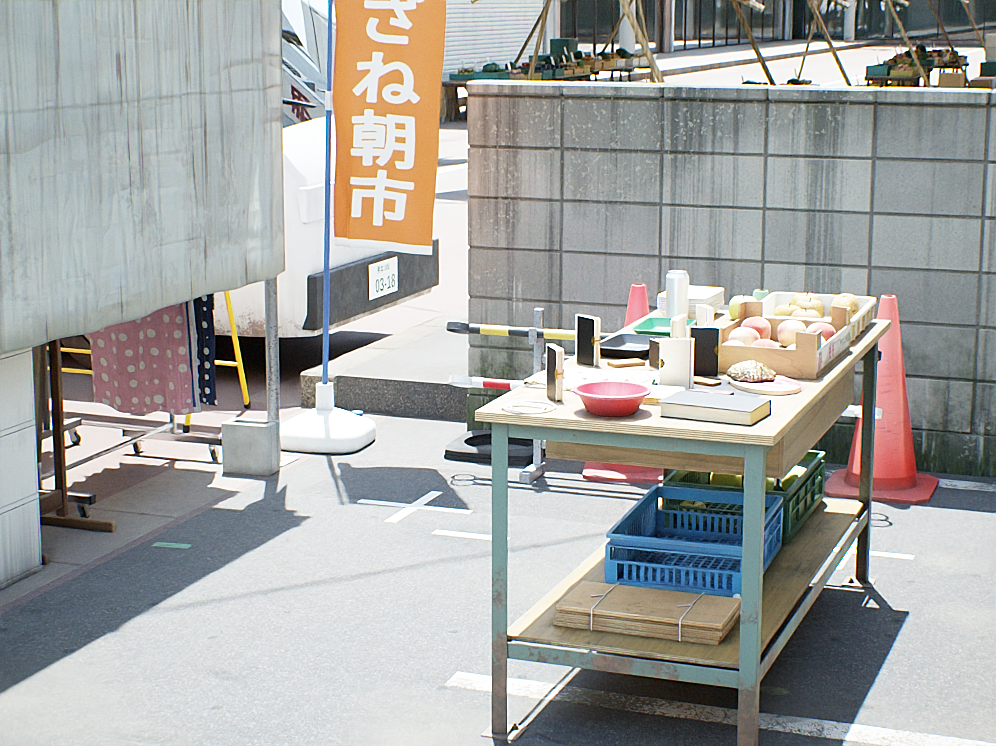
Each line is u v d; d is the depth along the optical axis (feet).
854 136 22.784
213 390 23.288
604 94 23.743
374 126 23.661
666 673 14.347
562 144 24.121
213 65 20.925
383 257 29.817
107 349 23.059
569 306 24.463
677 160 23.608
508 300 24.763
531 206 24.394
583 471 22.981
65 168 18.418
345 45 23.512
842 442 23.515
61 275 18.501
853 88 22.671
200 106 20.800
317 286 27.660
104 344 23.074
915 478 22.247
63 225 18.460
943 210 22.572
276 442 23.091
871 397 18.511
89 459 22.003
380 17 23.407
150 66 19.783
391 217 23.809
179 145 20.345
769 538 16.508
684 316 16.179
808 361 15.555
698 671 14.252
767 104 23.107
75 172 18.532
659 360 15.115
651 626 14.758
